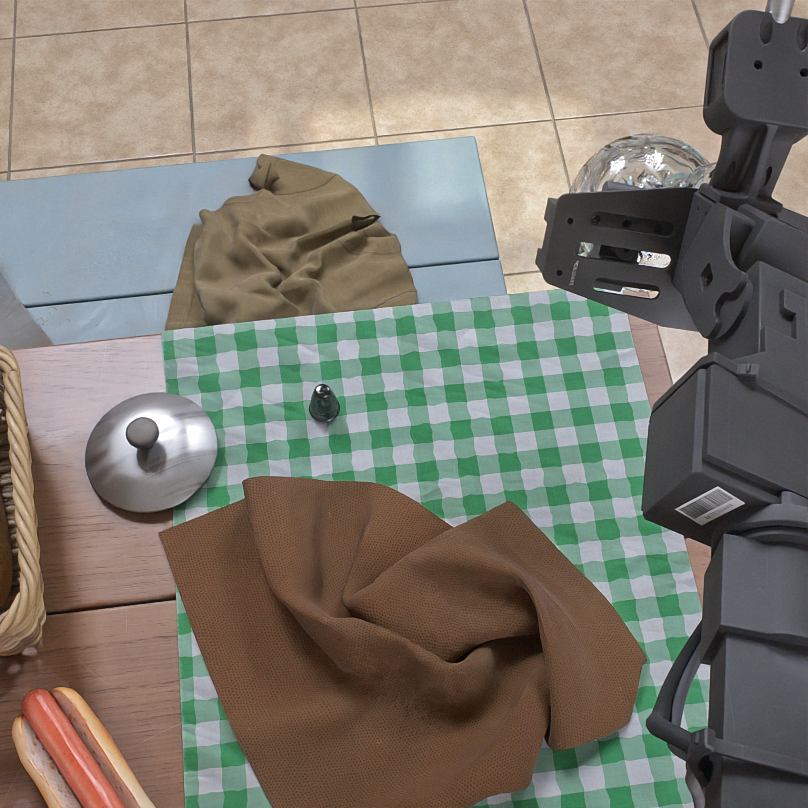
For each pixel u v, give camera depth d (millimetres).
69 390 837
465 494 800
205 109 1973
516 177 1909
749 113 487
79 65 2018
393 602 738
